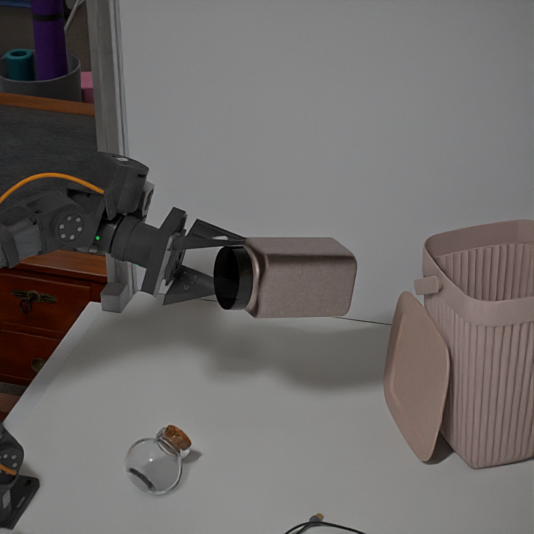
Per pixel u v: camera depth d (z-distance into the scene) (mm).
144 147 2387
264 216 2391
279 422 2193
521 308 1923
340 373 2305
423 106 2218
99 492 2052
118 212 1895
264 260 1873
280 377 2297
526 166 2222
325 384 2279
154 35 2282
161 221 2450
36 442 2156
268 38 2232
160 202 2432
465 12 2127
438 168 2263
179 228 1913
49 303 2915
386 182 2300
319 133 2289
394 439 2153
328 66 2228
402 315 2149
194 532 1976
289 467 2097
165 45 2285
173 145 2371
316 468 2095
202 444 2147
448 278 1962
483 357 1961
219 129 2333
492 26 2127
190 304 2492
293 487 2058
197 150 2363
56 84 4864
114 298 2456
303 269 1893
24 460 2118
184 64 2293
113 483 2070
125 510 2017
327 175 2322
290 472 2087
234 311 2471
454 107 2206
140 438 2161
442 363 2011
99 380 2295
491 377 1983
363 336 2398
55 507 2025
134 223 1893
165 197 2424
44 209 1832
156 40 2285
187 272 1955
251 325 2431
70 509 2020
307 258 1898
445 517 1997
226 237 1904
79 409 2227
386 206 2321
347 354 2352
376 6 2159
